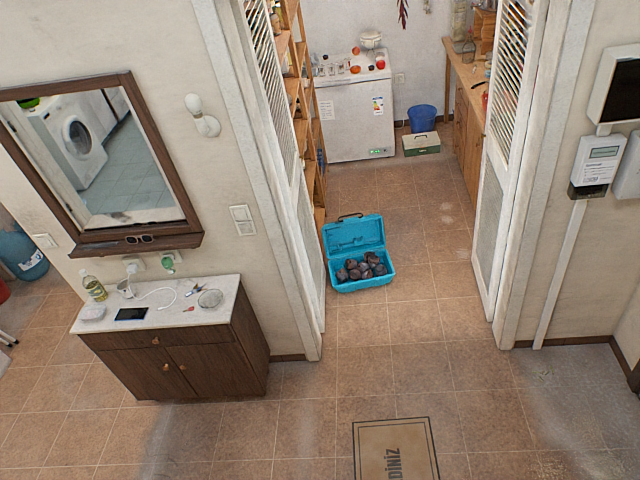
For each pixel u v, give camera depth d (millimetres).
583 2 1331
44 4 1381
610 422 2235
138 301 2165
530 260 2087
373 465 2240
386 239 3434
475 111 2973
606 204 1867
